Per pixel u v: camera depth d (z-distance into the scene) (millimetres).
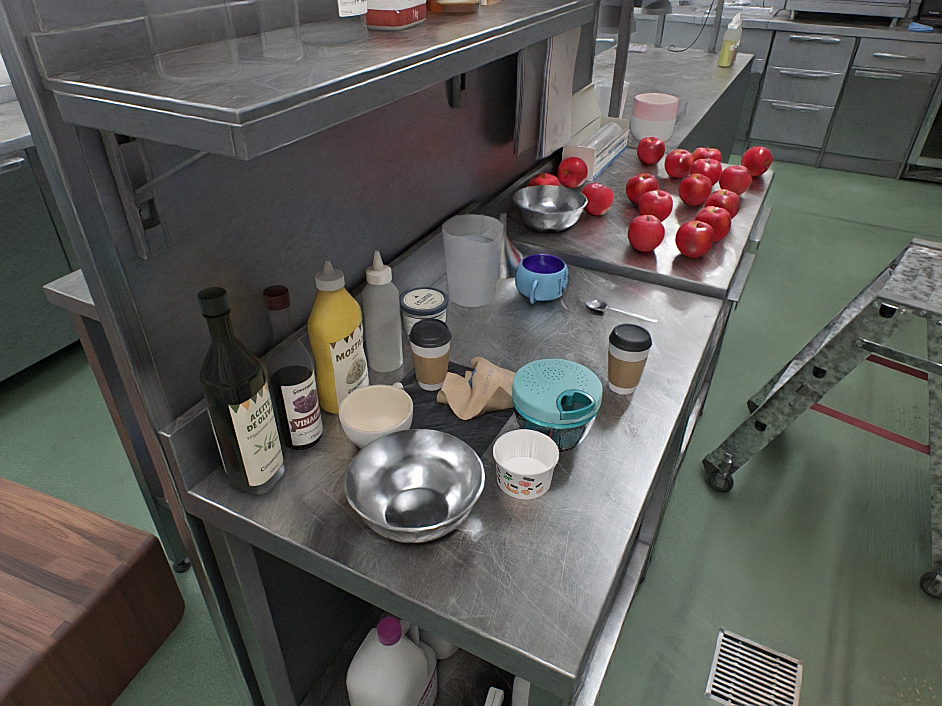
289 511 848
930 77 4039
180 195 765
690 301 1302
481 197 1510
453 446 871
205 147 538
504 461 916
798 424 2340
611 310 1271
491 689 1105
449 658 1429
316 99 578
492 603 740
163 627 1619
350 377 983
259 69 621
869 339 1608
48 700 1328
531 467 907
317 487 883
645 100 2123
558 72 1464
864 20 4317
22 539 1516
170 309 798
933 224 3811
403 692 1157
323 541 809
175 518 937
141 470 1571
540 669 690
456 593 750
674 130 2204
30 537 1521
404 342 1173
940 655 1625
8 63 586
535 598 745
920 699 1534
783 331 2846
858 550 1886
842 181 4387
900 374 2594
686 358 1140
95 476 2100
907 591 1775
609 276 1386
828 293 3127
